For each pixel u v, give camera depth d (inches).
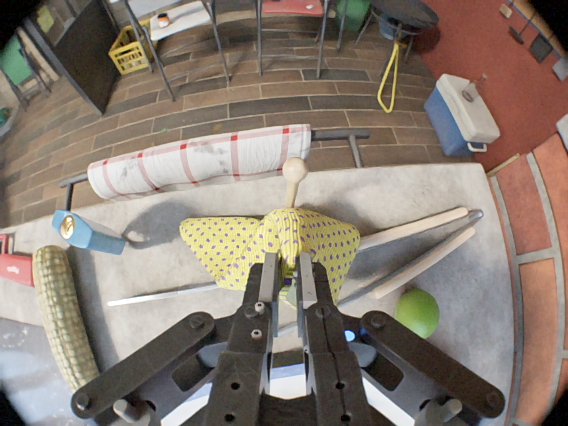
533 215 6.77
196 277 7.79
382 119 52.58
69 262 7.58
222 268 6.89
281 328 7.13
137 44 46.97
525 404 5.11
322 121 51.38
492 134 39.05
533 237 6.83
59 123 50.76
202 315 2.98
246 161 10.71
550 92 21.87
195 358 3.08
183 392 2.48
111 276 7.59
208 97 52.41
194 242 7.05
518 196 7.61
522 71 27.19
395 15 37.24
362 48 60.48
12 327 6.16
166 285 7.66
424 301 6.47
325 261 5.72
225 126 50.15
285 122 50.88
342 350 2.45
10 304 6.58
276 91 53.36
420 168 9.25
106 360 6.68
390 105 54.09
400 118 53.11
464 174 9.35
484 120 39.70
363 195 8.79
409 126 52.62
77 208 43.98
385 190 8.89
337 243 6.18
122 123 50.22
